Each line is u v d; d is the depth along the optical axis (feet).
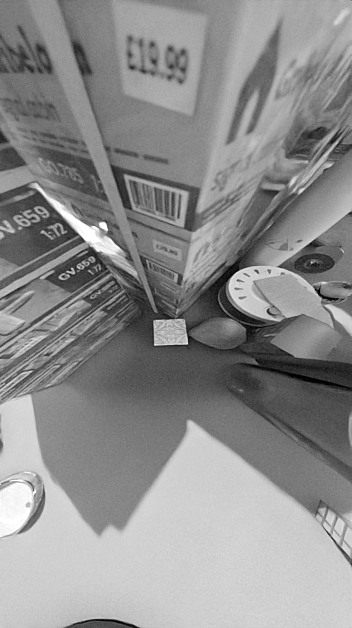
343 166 0.450
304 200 0.553
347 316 0.874
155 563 0.489
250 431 0.640
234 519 0.527
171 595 0.460
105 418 0.681
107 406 0.703
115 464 0.606
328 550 0.489
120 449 0.628
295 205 0.586
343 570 0.470
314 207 0.540
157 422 0.667
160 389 0.728
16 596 0.469
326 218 0.554
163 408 0.691
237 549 0.496
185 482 0.575
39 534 0.527
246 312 0.736
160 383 0.741
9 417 0.696
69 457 0.621
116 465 0.605
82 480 0.587
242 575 0.473
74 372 0.780
